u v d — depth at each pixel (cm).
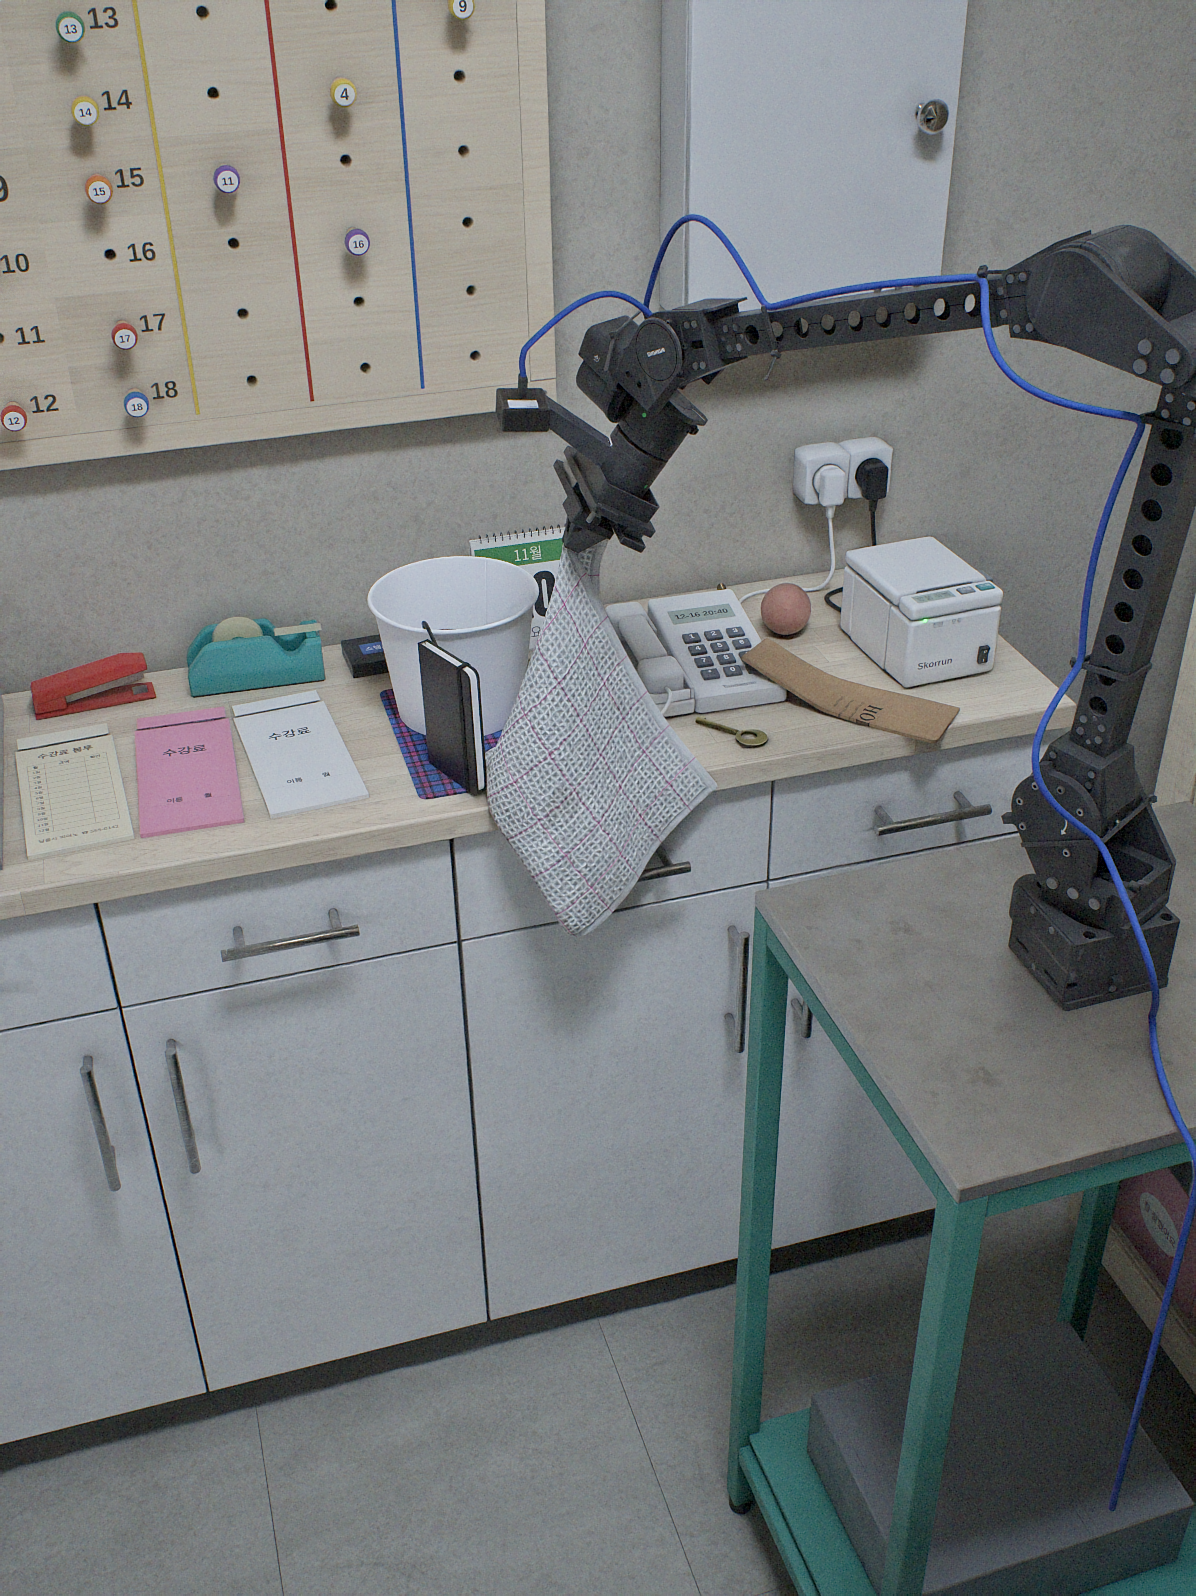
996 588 178.3
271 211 161.9
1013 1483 166.5
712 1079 193.9
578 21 163.9
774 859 178.6
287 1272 190.2
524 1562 186.7
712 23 158.9
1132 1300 205.2
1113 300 105.4
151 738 173.8
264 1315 192.8
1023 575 216.7
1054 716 177.8
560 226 174.3
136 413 165.2
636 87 169.0
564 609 154.0
